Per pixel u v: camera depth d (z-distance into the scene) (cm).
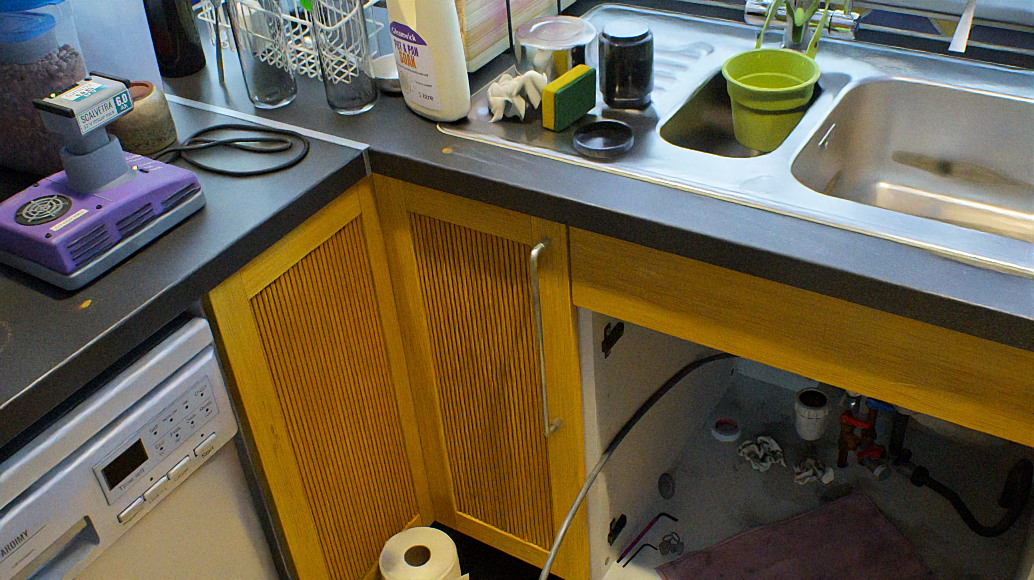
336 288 134.8
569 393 136.8
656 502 172.6
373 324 144.4
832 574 157.4
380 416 152.2
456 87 129.4
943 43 143.5
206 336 114.9
